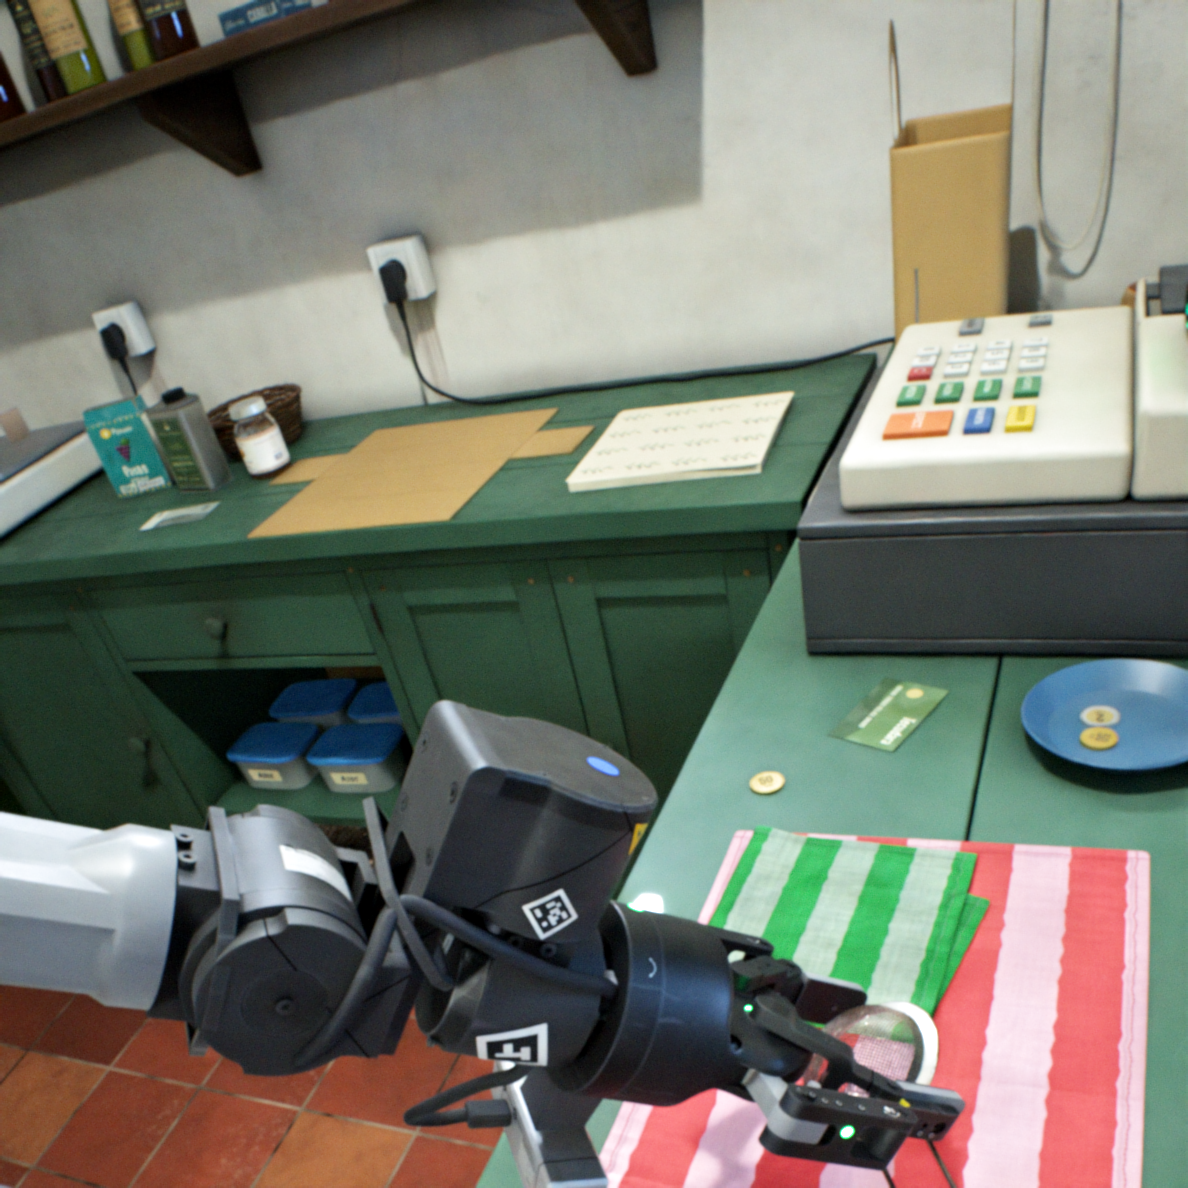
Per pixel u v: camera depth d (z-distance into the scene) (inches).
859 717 30.22
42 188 64.86
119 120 60.07
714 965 14.99
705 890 26.45
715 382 57.26
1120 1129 19.20
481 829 12.19
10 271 70.13
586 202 55.44
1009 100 45.84
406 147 56.30
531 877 12.72
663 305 58.09
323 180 59.07
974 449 27.67
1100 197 47.33
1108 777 26.17
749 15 46.85
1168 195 46.30
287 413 65.42
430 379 66.18
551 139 53.68
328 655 61.14
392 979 12.49
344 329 65.57
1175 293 30.40
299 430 67.79
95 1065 82.76
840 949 23.71
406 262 59.47
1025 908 23.61
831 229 52.43
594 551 50.08
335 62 54.13
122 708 71.21
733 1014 15.96
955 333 34.83
